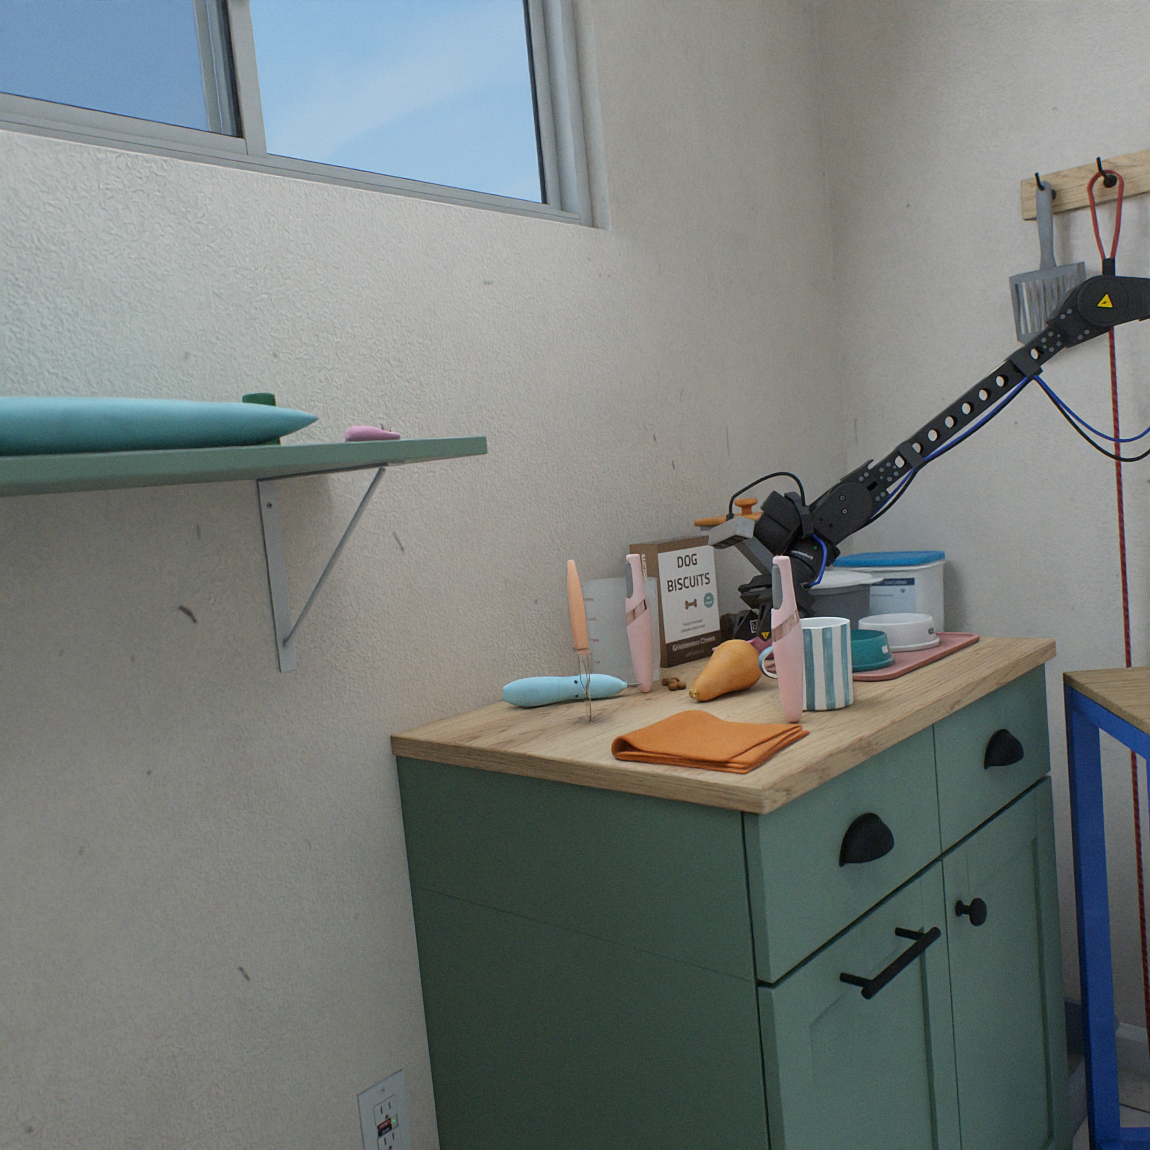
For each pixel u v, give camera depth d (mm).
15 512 1039
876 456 2217
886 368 2179
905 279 2129
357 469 1105
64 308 1075
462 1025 1355
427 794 1341
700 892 1071
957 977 1345
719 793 1030
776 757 1087
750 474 1990
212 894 1186
